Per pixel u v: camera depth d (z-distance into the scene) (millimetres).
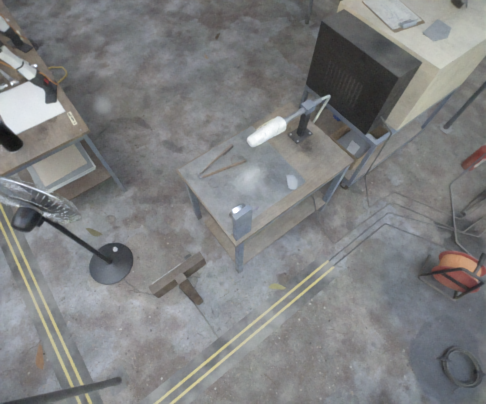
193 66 3292
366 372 2015
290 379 1990
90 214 2493
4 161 1764
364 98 1851
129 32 3530
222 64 3314
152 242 2394
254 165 1873
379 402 1941
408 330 2135
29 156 1782
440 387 1983
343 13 1826
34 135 1851
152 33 3528
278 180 1828
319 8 3794
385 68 1624
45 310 2148
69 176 2282
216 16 3690
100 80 3176
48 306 2161
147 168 2701
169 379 1977
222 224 1694
